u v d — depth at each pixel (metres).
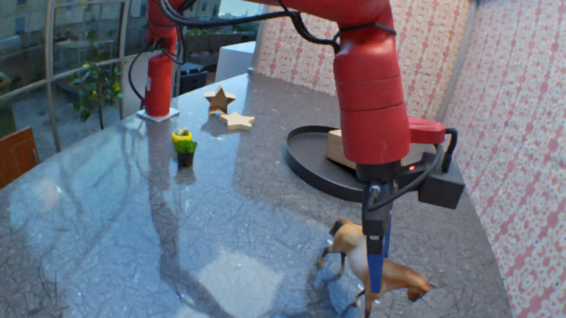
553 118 0.386
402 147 0.227
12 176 0.759
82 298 0.239
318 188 0.652
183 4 0.324
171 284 0.330
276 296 0.364
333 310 0.356
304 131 0.920
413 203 0.689
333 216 0.572
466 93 1.066
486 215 0.649
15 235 0.245
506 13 0.650
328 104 1.363
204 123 0.836
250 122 0.904
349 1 0.174
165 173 0.562
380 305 0.373
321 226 0.535
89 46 2.015
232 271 0.388
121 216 0.410
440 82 1.300
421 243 0.538
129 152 0.592
